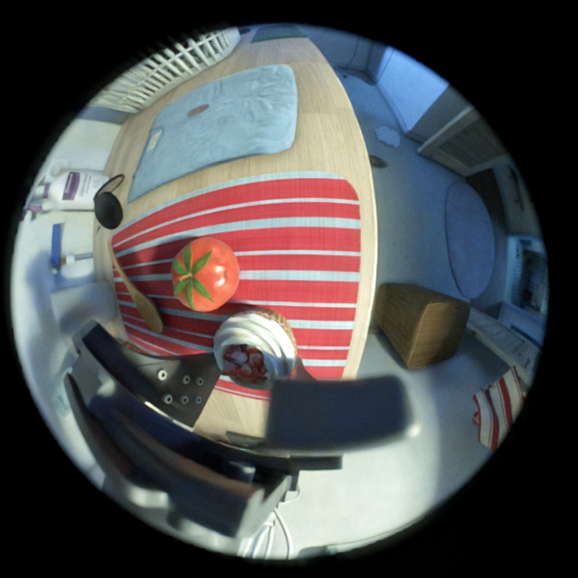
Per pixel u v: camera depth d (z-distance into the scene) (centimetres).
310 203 11.0
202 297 9.8
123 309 19.1
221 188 11.7
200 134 9.6
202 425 24.5
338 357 13.7
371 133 63.8
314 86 6.5
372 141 66.4
